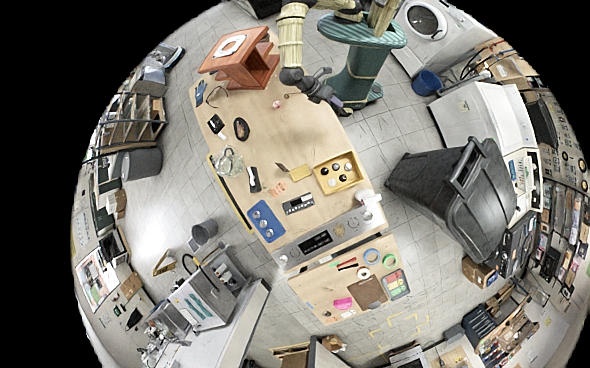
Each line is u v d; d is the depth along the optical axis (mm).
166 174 1455
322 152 825
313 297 1177
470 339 2515
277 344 2906
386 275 1098
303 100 689
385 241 1007
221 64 287
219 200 1714
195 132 1295
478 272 1785
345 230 962
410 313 2589
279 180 880
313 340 2626
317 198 931
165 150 1290
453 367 2339
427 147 1523
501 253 1184
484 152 503
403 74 1122
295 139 788
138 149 836
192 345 1297
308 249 1003
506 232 1020
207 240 1648
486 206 602
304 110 717
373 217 933
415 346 2936
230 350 1101
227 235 1908
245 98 642
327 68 308
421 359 2508
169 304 1605
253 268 2116
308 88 344
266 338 2821
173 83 725
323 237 974
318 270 1080
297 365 2509
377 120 1420
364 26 246
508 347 1637
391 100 1305
